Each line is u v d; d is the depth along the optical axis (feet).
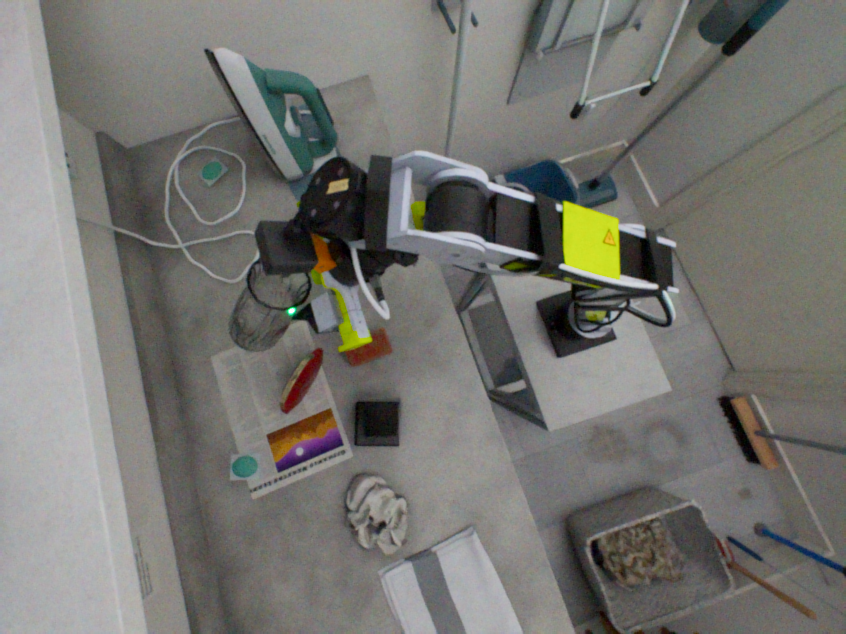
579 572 4.639
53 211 0.885
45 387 0.805
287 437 2.185
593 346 2.513
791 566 4.310
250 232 2.415
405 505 2.008
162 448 1.997
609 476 4.849
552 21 2.557
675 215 4.958
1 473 0.772
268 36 2.163
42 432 0.787
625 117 4.705
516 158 4.783
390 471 2.141
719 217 4.516
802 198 3.591
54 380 0.808
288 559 2.061
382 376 2.246
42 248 0.867
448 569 2.027
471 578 2.017
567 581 4.622
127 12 1.814
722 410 4.978
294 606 2.016
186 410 2.225
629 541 4.209
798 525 4.630
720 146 4.037
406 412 2.203
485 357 5.167
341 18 2.207
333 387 2.238
